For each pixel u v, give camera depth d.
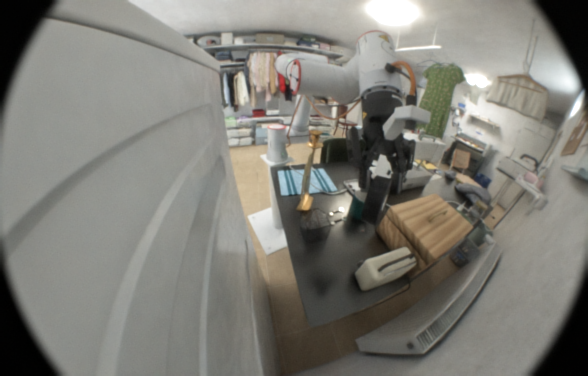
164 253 0.078
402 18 0.869
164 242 0.081
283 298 0.856
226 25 1.472
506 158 0.738
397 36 1.398
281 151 0.901
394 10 0.796
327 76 0.263
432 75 1.213
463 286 0.322
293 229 0.497
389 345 0.319
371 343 0.412
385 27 1.258
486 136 2.017
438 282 0.842
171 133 0.109
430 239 0.312
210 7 0.944
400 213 0.398
